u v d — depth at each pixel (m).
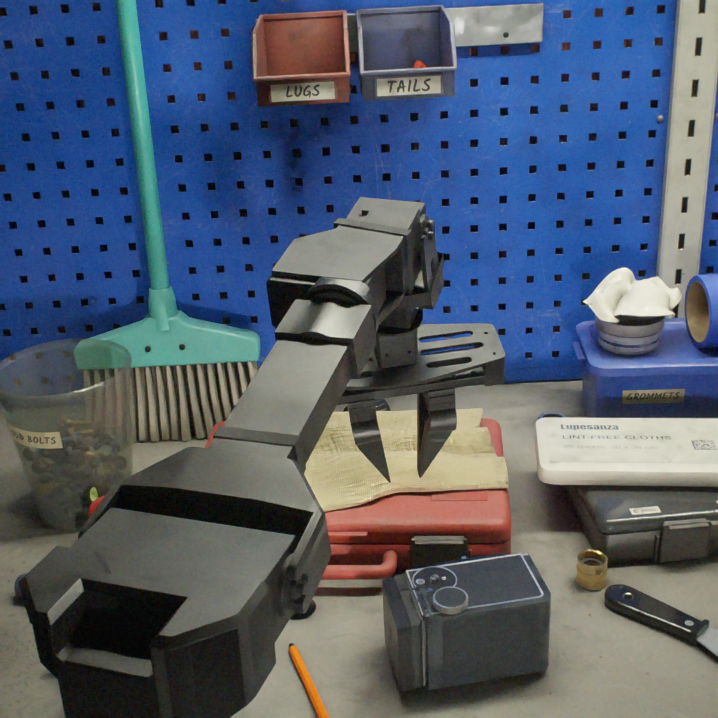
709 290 1.238
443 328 0.753
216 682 0.393
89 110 1.304
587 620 1.007
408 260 0.632
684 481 1.101
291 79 1.125
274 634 0.418
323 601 1.054
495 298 1.421
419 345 0.740
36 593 0.393
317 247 0.617
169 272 1.398
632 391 1.270
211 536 0.433
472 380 0.732
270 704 0.925
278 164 1.337
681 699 0.906
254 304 1.419
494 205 1.365
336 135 1.322
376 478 1.107
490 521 1.064
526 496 1.212
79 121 1.310
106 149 1.325
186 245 1.432
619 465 1.111
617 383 1.266
